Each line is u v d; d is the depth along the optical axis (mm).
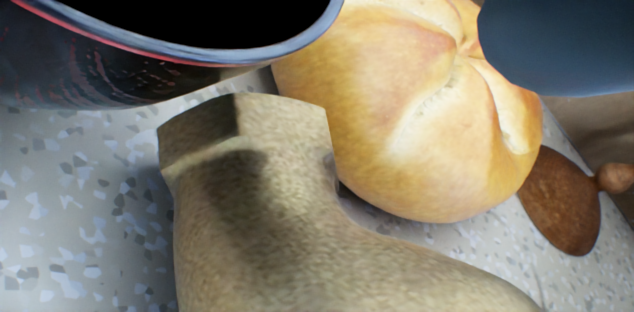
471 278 171
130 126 221
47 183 194
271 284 168
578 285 350
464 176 255
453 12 276
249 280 170
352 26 249
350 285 164
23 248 182
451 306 160
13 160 191
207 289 174
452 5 277
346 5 258
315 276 167
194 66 146
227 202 184
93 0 206
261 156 192
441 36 261
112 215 203
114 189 207
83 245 193
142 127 223
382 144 246
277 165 192
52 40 131
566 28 80
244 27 198
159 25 205
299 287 166
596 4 79
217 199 186
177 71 147
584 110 403
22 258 181
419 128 250
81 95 153
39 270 182
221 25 202
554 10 80
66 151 203
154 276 203
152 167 219
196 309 176
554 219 349
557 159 366
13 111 197
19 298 176
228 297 170
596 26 79
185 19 207
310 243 174
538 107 296
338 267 168
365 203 275
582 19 80
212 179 190
